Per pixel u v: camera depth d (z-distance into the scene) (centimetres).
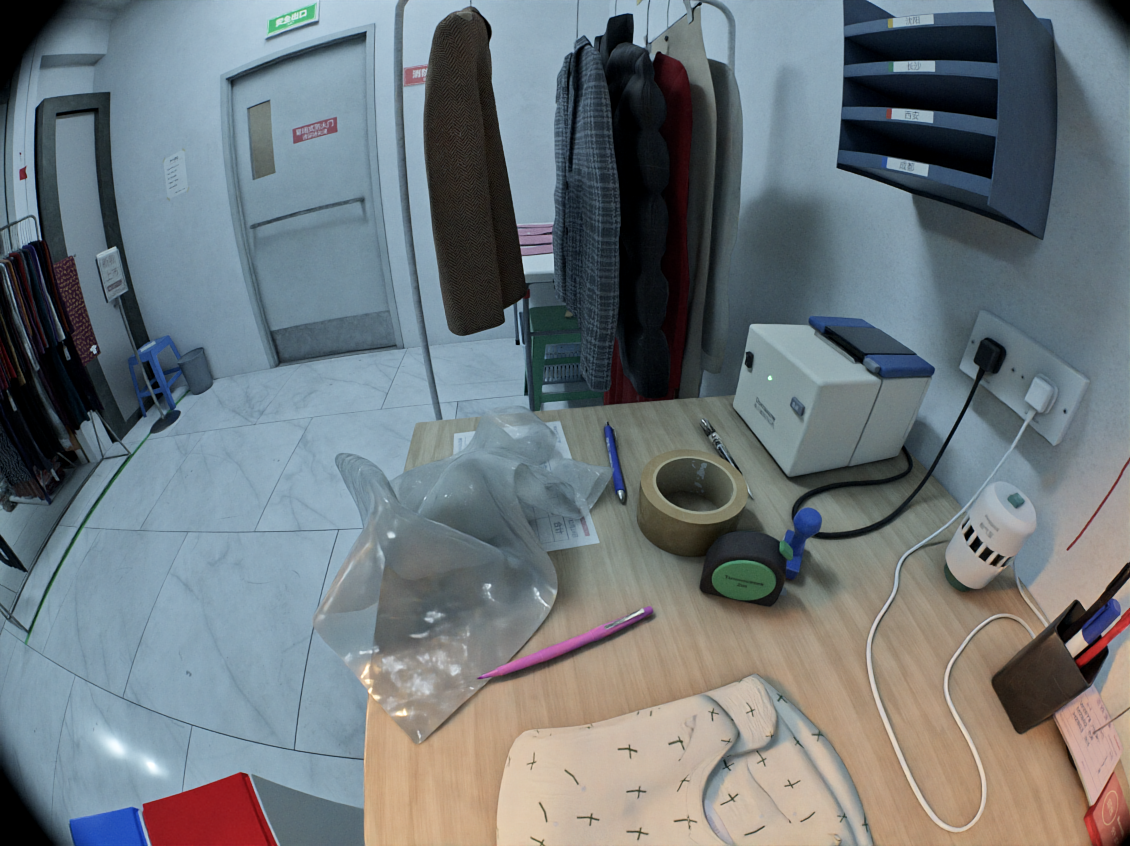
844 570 35.2
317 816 38.5
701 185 61.8
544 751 21.3
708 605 33.3
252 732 66.5
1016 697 17.7
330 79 149.0
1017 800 10.7
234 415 189.9
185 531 118.4
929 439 48.6
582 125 54.5
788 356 43.6
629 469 48.1
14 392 59.7
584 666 28.9
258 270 203.2
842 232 60.3
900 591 32.2
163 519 120.9
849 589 33.3
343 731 74.7
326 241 206.8
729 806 18.7
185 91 110.6
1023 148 17.9
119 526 111.0
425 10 134.9
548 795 18.8
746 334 100.3
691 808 18.5
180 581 99.2
